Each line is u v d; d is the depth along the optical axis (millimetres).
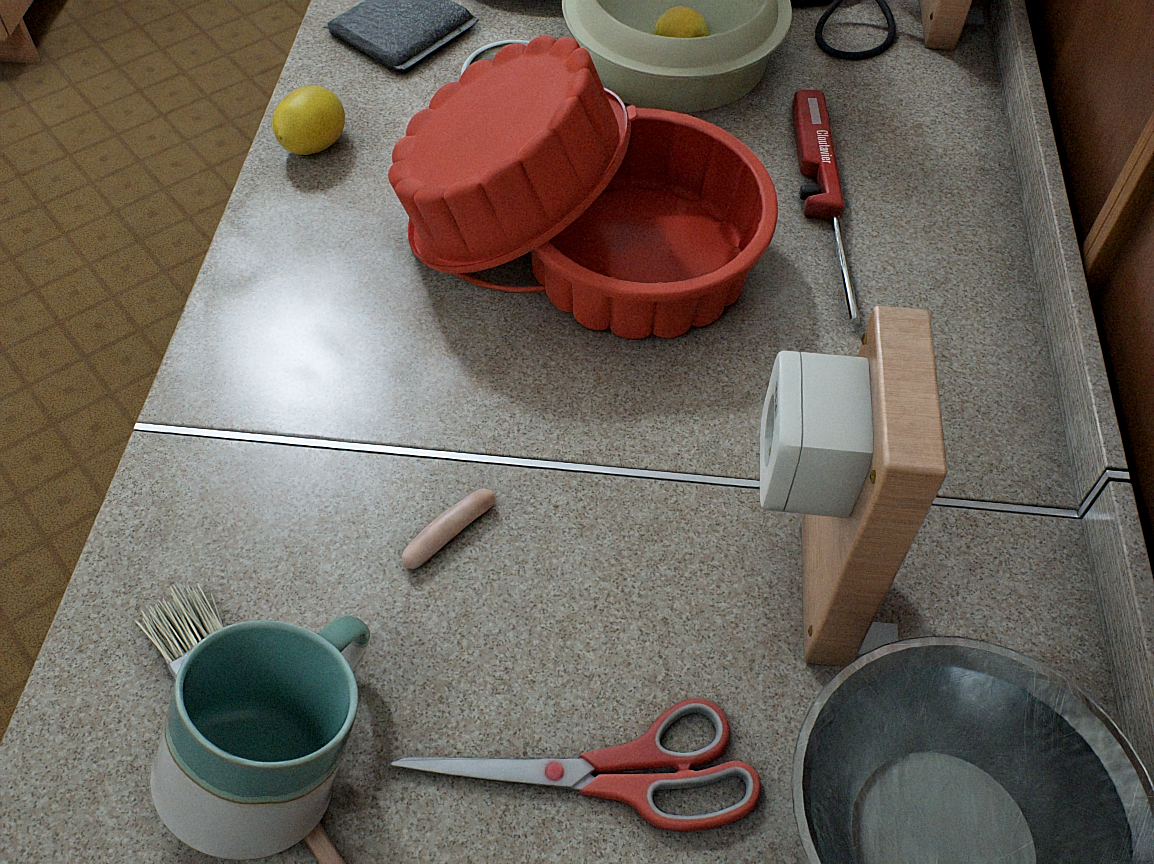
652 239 913
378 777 662
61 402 1879
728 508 776
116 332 1971
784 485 585
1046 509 780
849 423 567
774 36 1013
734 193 905
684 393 835
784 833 647
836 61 1073
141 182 2196
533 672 703
